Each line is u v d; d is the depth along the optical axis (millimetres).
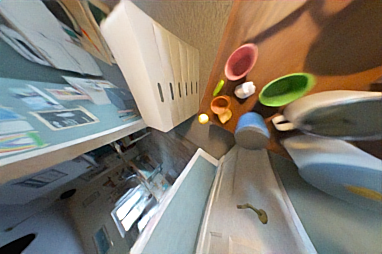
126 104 2177
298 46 253
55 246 3300
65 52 2437
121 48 630
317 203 337
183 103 1042
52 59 2385
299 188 384
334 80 254
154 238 972
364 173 194
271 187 448
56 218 3832
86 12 1251
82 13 1236
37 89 2264
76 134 1679
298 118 223
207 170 1618
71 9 1315
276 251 374
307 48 250
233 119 410
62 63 2468
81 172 4030
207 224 908
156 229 1007
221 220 718
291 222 343
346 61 241
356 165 201
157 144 3394
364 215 284
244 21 277
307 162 235
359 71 242
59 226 3722
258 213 447
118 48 647
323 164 214
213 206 957
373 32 225
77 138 1624
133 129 2209
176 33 1160
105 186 5044
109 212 4440
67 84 2894
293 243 326
